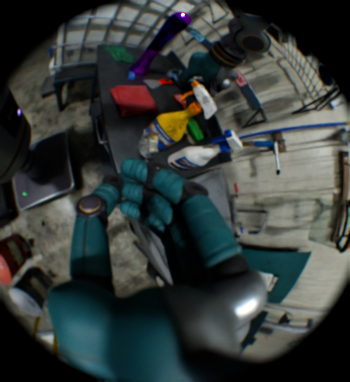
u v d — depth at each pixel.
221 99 0.527
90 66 0.407
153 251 0.384
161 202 0.143
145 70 0.358
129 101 0.335
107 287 0.054
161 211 0.139
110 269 0.070
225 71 0.156
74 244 0.065
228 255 0.060
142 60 0.290
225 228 0.077
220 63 0.132
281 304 0.400
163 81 0.441
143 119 0.390
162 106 0.446
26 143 0.190
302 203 0.348
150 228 0.165
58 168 0.607
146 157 0.333
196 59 0.151
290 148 0.331
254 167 0.562
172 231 0.126
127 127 0.353
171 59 0.504
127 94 0.328
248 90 0.202
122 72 0.322
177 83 0.511
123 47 0.280
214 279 0.055
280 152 0.380
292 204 0.407
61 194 0.666
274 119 0.346
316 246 0.243
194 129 0.462
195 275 0.081
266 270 0.532
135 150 0.370
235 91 0.430
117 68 0.303
